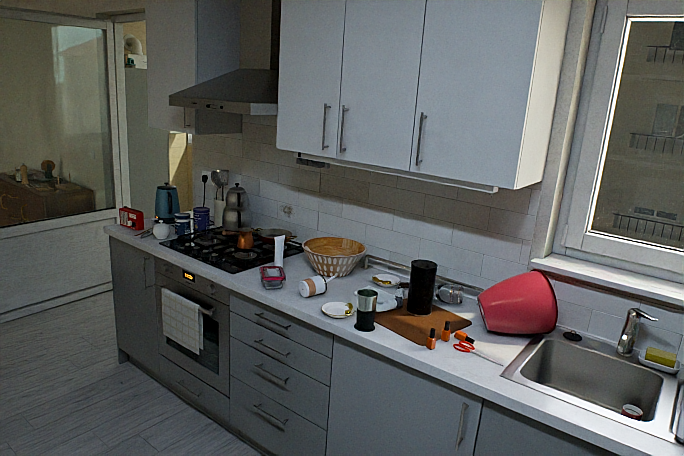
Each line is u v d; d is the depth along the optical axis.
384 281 2.179
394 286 2.208
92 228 3.858
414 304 1.911
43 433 2.400
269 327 2.087
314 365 1.960
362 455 1.888
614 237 1.869
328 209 2.546
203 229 2.793
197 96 2.298
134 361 3.050
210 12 2.497
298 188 2.650
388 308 1.931
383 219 2.348
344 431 1.926
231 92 2.231
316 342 1.929
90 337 3.334
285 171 2.685
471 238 2.089
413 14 1.720
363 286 2.184
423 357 1.626
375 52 1.842
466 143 1.689
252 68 2.431
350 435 1.909
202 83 2.436
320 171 2.533
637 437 1.281
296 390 2.056
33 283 3.559
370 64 1.864
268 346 2.115
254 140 2.789
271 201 2.794
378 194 2.340
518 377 1.535
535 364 1.742
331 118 2.024
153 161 4.357
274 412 2.174
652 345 1.730
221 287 2.243
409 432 1.723
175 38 2.554
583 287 1.843
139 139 4.204
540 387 1.487
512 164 1.605
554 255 1.983
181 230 2.700
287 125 2.180
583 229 1.905
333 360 1.892
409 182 2.225
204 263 2.326
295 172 2.641
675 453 1.224
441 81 1.703
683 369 1.635
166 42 2.607
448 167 1.747
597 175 1.857
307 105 2.090
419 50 1.732
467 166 1.702
